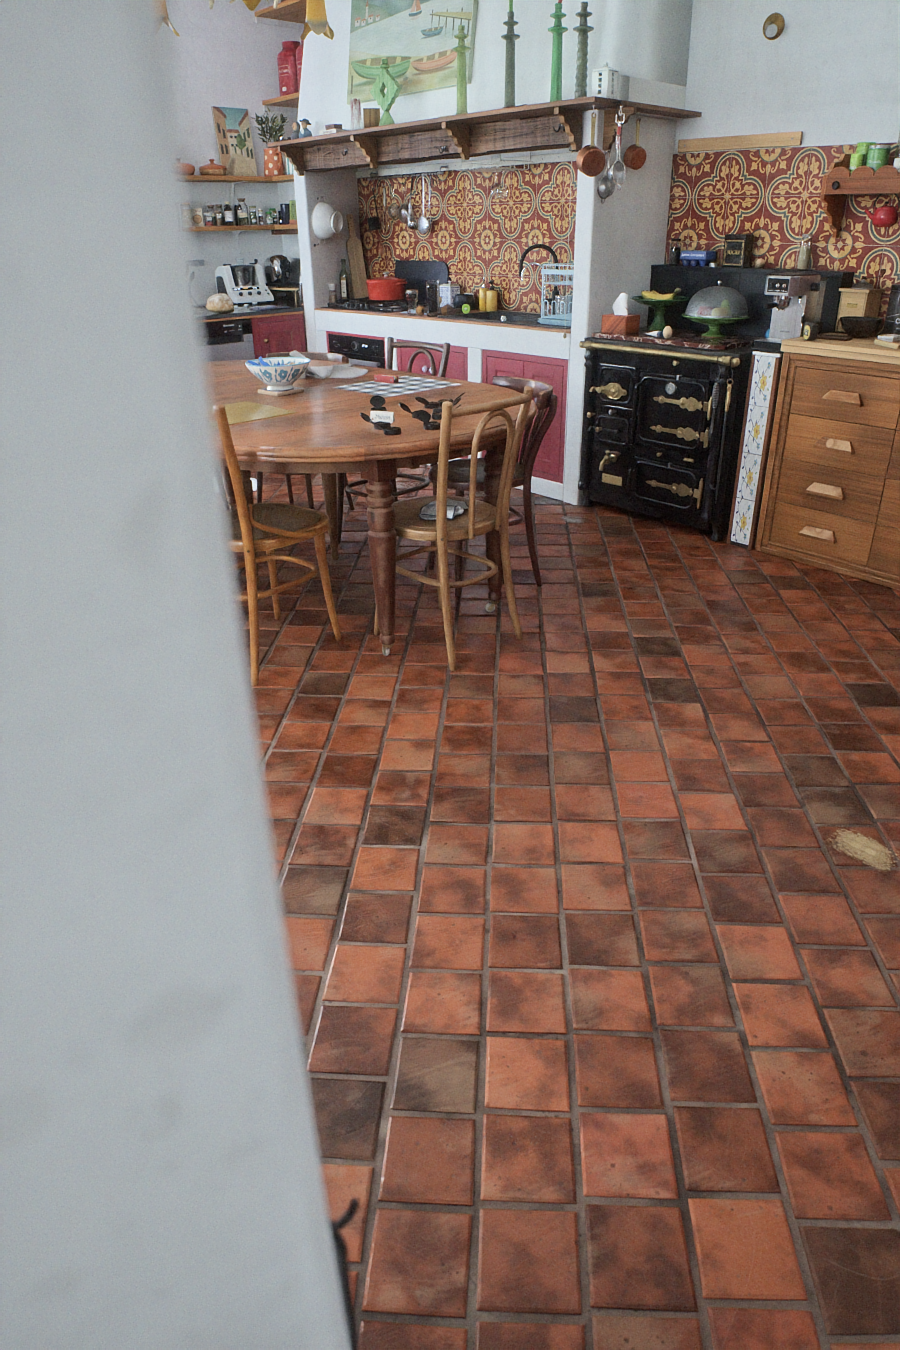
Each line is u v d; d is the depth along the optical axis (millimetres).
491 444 2909
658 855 2042
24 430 148
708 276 4118
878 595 3455
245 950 228
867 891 1916
